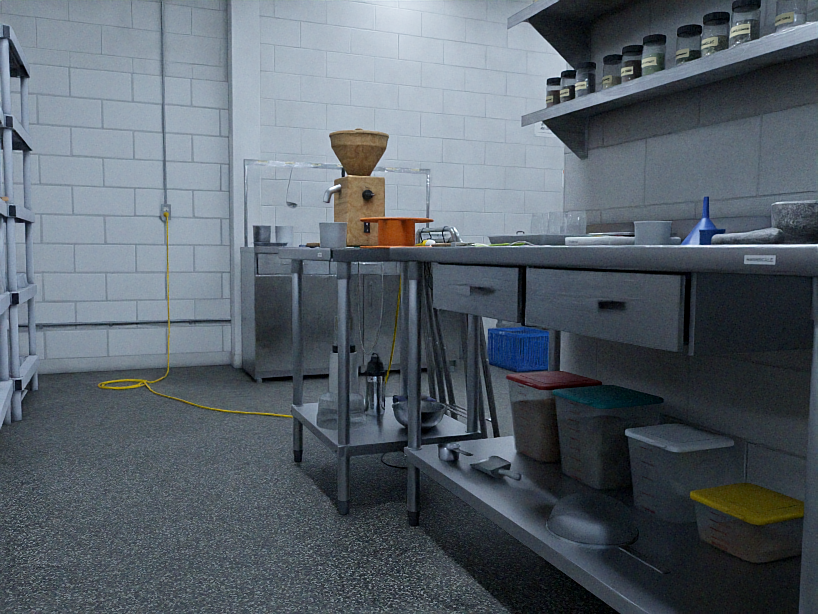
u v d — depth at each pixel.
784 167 1.680
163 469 2.850
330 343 4.849
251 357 4.794
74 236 5.008
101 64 4.997
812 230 1.424
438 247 1.922
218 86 5.298
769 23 1.710
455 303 1.875
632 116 2.166
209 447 3.172
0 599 1.785
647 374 2.129
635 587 1.339
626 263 1.216
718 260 1.031
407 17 5.820
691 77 1.824
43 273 4.952
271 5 5.405
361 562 2.012
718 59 1.603
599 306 1.318
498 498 1.818
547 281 1.474
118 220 5.107
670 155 2.022
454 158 6.070
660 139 2.058
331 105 5.635
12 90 4.799
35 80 4.846
